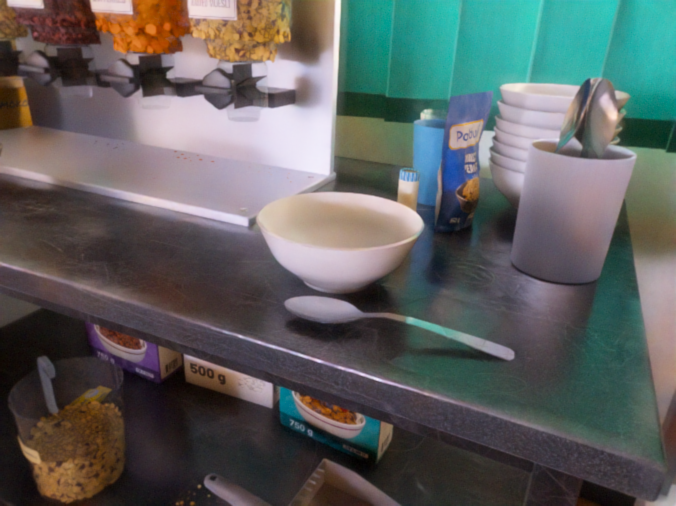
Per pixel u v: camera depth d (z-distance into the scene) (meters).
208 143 0.887
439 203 0.633
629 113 0.830
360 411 0.444
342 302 0.450
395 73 0.946
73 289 0.484
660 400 1.049
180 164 0.834
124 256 0.539
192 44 0.833
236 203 0.671
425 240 0.614
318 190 0.779
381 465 0.860
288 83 0.787
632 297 0.503
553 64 0.849
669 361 1.015
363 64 0.983
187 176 0.773
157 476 0.822
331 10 0.723
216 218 0.645
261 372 0.477
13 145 0.895
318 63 0.757
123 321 0.470
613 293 0.509
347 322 0.438
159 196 0.683
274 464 0.852
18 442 0.877
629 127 0.834
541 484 0.387
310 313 0.444
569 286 0.519
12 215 0.630
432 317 0.452
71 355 1.099
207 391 1.010
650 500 0.319
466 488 0.825
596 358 0.406
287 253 0.443
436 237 0.624
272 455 0.869
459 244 0.607
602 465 0.324
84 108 0.977
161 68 0.753
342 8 0.949
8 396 0.978
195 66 0.845
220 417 0.946
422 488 0.821
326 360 0.389
